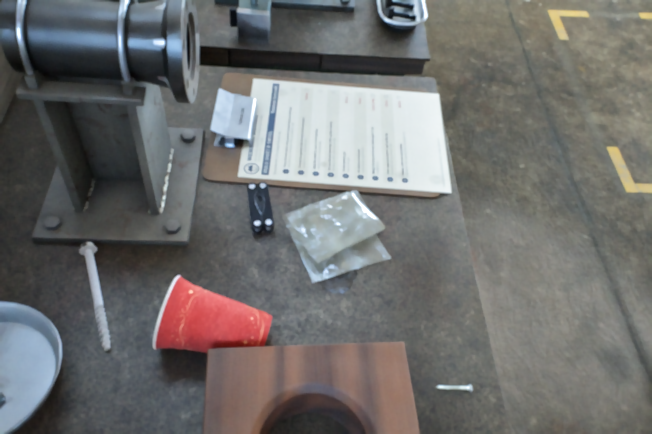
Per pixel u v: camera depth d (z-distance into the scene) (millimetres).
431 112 922
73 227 723
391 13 1030
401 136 883
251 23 967
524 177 2092
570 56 2558
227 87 918
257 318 621
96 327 656
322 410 607
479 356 673
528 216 1981
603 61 2552
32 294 675
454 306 711
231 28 1016
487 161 2127
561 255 1890
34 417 593
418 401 634
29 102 863
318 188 806
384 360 594
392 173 834
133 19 583
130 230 727
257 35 984
